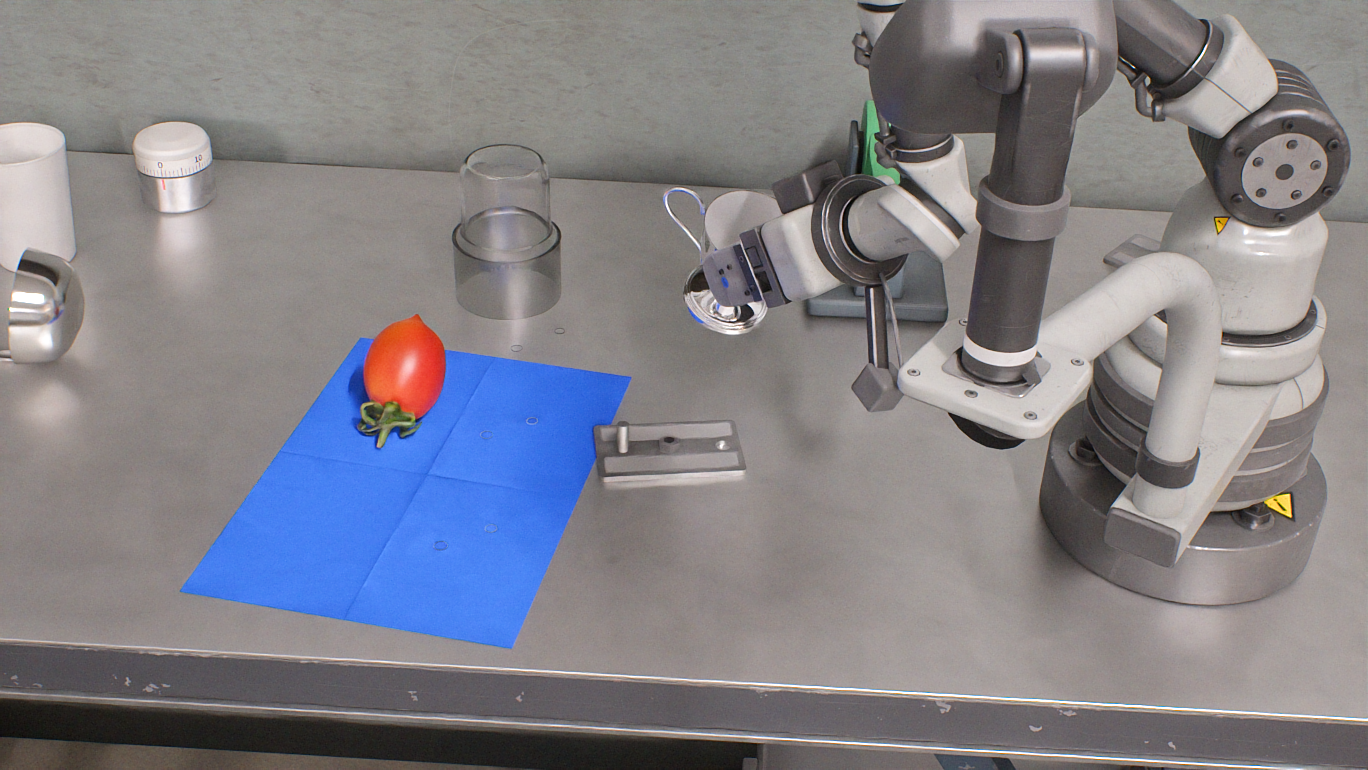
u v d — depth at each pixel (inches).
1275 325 38.55
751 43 56.06
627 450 45.11
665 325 50.81
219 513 42.55
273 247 53.77
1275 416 39.09
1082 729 38.62
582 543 42.13
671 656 38.88
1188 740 38.67
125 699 39.22
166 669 38.80
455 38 56.41
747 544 42.36
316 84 57.58
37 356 46.42
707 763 75.56
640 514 43.19
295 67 57.26
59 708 75.36
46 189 50.43
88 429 45.28
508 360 48.86
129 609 39.47
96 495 42.95
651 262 53.93
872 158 51.77
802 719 38.83
